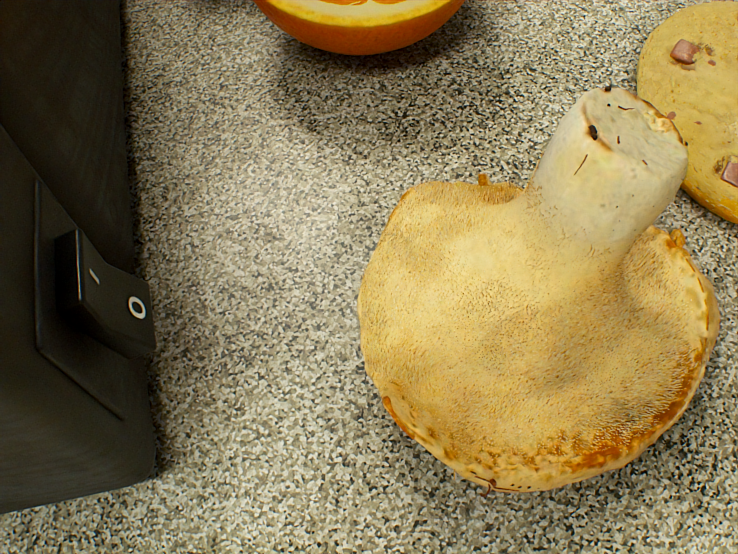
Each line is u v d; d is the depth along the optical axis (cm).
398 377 14.6
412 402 14.1
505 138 20.8
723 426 16.2
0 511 15.1
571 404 15.4
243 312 18.8
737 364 16.9
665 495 15.6
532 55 22.4
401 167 20.6
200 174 21.1
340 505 16.2
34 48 14.2
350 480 16.4
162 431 17.3
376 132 21.3
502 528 15.6
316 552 15.7
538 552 15.3
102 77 19.5
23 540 16.1
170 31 24.3
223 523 16.1
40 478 13.8
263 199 20.4
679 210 19.2
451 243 16.1
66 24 16.9
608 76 21.7
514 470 13.9
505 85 21.8
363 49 20.3
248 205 20.4
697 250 18.6
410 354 15.7
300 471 16.6
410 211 16.9
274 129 21.7
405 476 16.4
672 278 16.9
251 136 21.6
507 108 21.4
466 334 15.5
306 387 17.6
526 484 14.0
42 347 11.1
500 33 22.9
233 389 17.7
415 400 14.2
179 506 16.4
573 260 14.2
